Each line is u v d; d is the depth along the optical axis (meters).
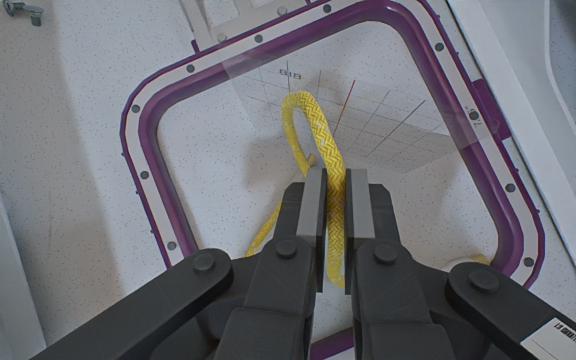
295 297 0.064
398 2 0.208
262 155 0.219
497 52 0.207
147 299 0.067
